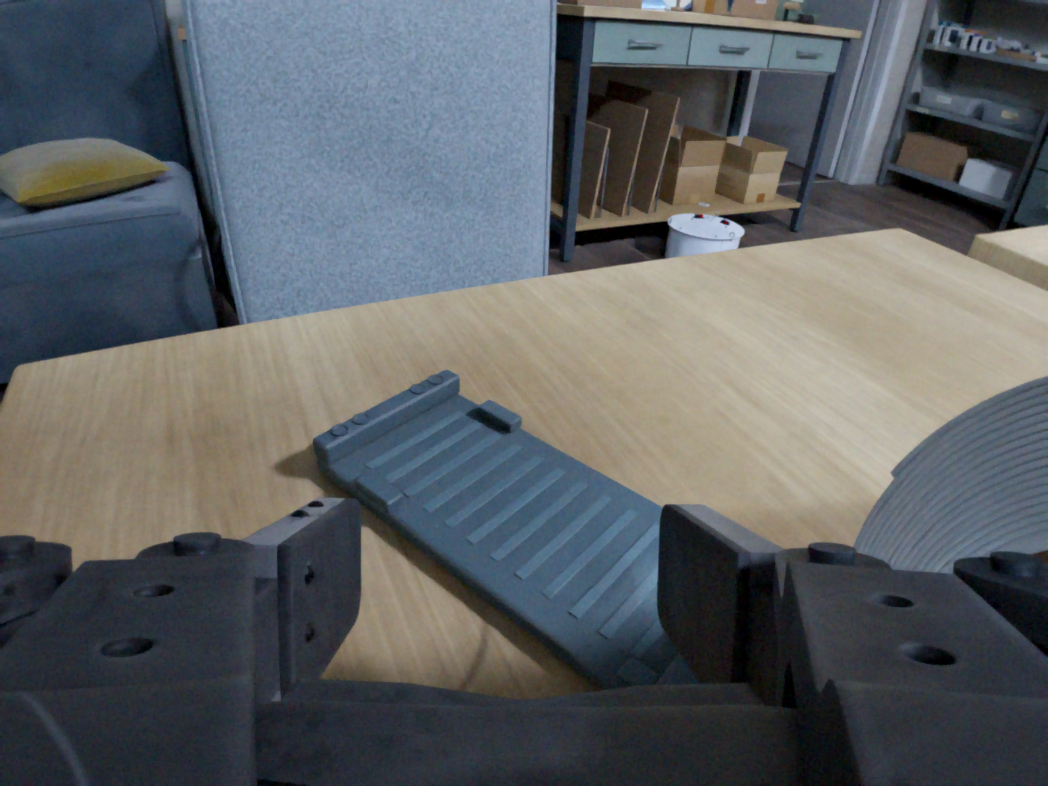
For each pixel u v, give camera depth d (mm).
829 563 63
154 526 177
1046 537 71
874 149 3551
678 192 2490
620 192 2335
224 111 640
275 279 742
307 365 255
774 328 301
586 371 260
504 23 700
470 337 280
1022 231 443
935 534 89
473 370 257
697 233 2230
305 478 198
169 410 225
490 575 160
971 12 3197
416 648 149
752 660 70
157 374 245
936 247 423
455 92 713
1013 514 76
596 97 2397
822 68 2317
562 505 183
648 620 150
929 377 268
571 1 1926
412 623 155
